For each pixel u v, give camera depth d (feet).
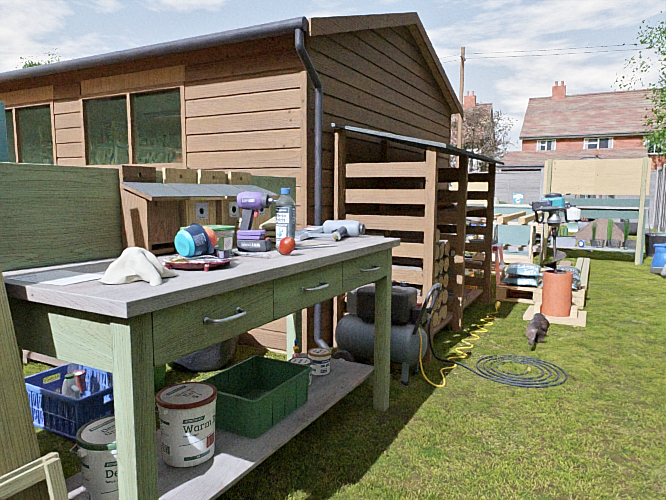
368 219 10.700
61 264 4.932
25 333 4.147
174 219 5.710
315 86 9.862
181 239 4.693
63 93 13.468
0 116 5.069
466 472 6.309
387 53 13.437
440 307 11.968
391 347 9.112
